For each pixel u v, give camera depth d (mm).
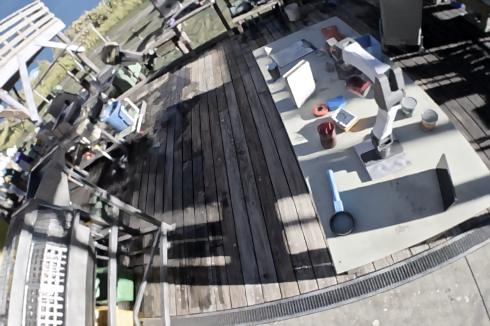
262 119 2630
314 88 1292
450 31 2035
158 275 2166
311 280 1574
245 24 4112
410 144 915
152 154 3252
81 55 6805
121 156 3670
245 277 1803
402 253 1372
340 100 1182
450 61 1868
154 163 3119
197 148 2866
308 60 1506
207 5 3404
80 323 1123
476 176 702
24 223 1142
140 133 3593
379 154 920
